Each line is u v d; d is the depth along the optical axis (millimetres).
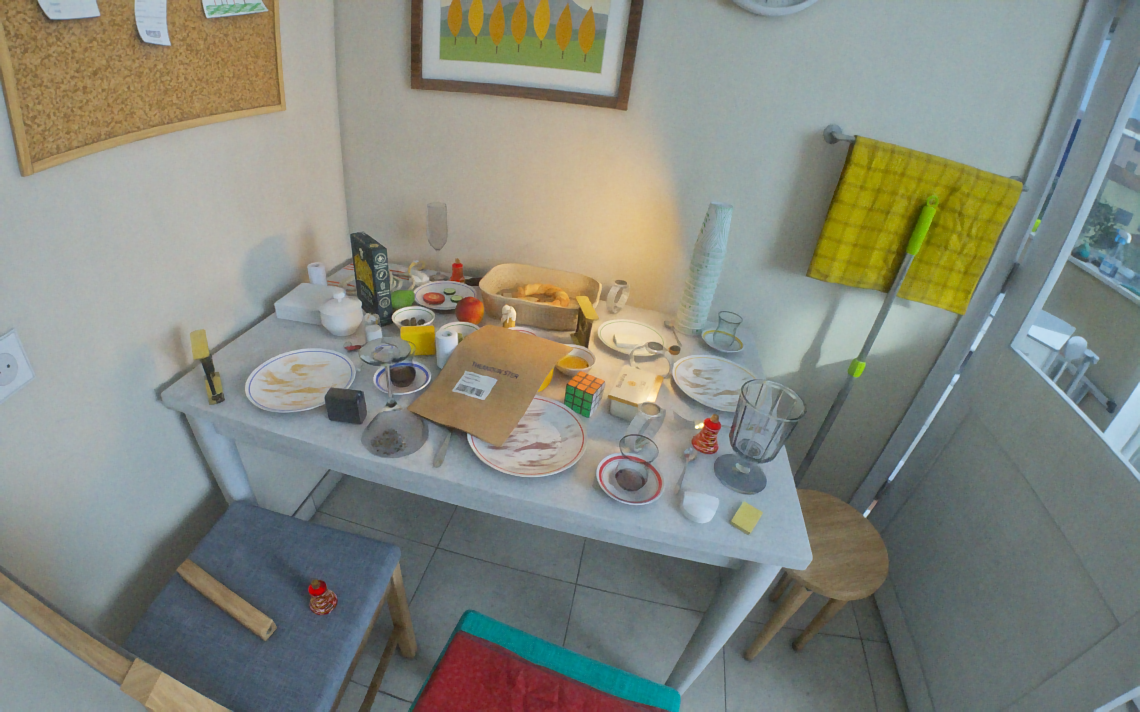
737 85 1002
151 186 734
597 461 799
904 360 1248
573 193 1214
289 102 1028
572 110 1107
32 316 555
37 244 541
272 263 1112
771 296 1243
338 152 1266
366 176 1303
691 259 1240
